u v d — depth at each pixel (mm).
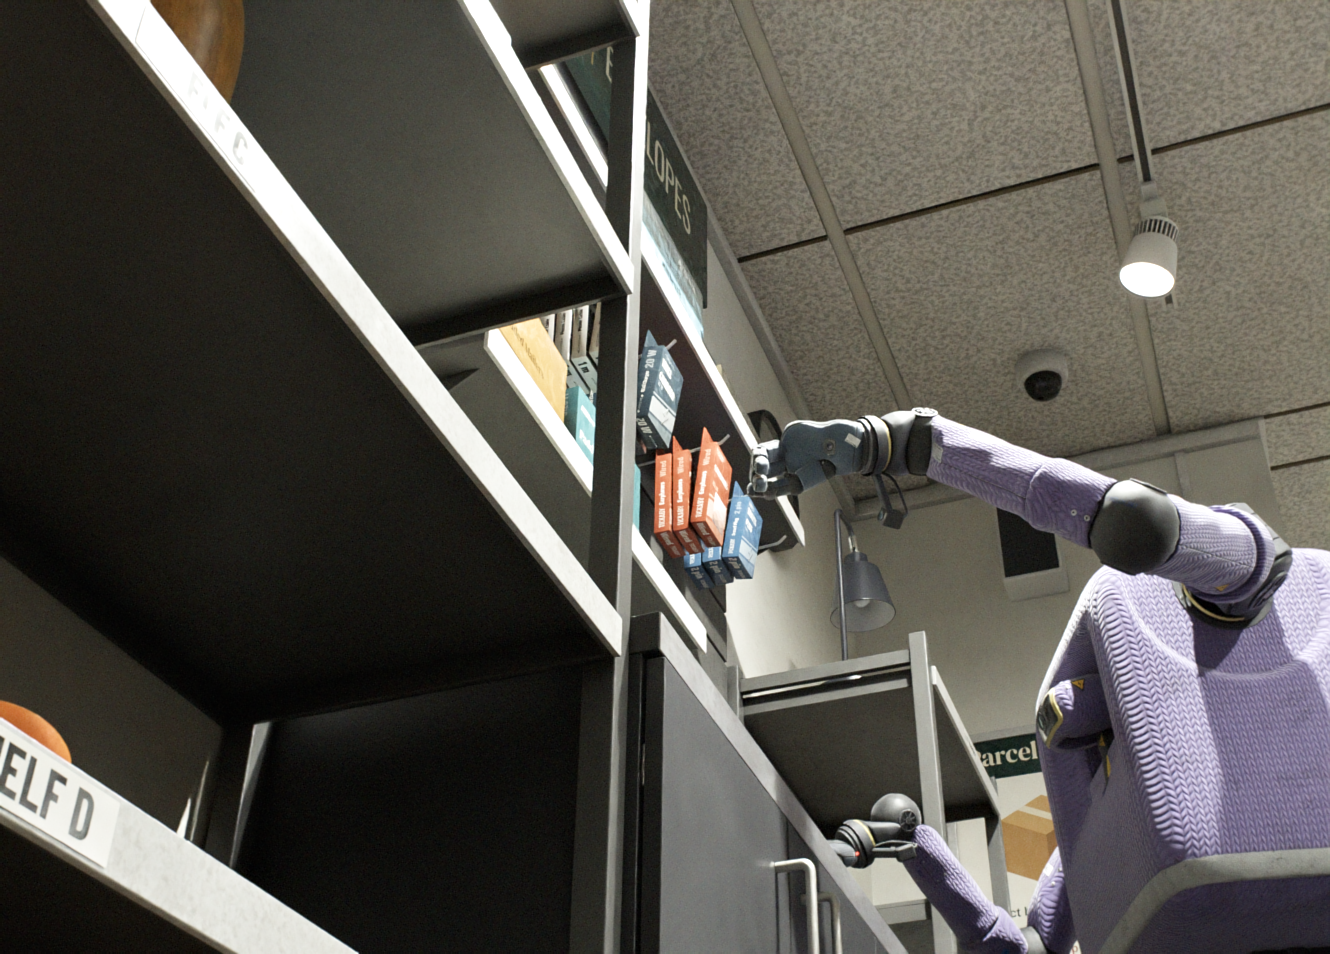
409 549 1214
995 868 3110
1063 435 4049
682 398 2550
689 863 1276
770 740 2964
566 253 1506
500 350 1697
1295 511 4316
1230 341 3755
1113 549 1592
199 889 715
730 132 3240
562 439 1820
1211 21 3013
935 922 2468
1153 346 3787
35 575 1199
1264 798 1740
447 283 1540
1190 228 3456
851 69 3112
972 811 3184
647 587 2066
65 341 1021
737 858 1398
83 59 839
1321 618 1885
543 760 1301
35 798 628
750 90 3152
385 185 1437
